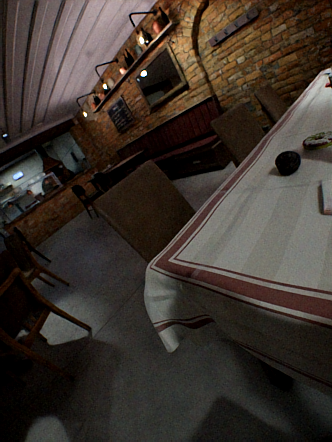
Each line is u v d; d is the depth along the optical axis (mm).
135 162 3424
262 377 693
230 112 1235
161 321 383
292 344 188
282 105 1684
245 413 618
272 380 614
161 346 1033
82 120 5591
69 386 1060
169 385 837
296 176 380
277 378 562
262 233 300
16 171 7920
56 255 3498
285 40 1923
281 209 323
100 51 3217
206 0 2086
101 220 3921
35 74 2763
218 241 339
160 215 947
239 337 283
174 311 370
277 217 312
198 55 2646
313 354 171
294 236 262
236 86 2620
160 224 930
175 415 717
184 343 985
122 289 1652
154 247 861
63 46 2515
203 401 719
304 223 271
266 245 276
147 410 780
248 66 2359
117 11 2387
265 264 249
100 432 765
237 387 706
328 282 186
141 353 1052
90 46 2920
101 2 2045
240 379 726
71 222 5448
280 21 1819
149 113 3814
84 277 2194
